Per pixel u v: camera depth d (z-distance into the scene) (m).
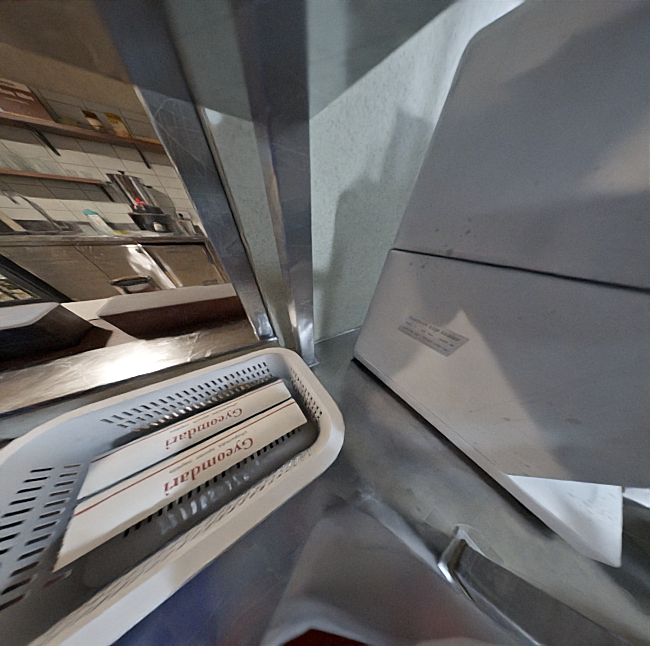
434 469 0.210
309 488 0.189
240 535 0.111
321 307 0.337
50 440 0.159
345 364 0.358
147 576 0.098
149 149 1.388
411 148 0.202
